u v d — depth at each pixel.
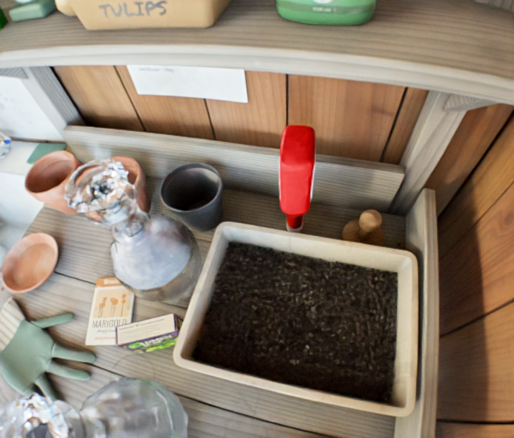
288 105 0.499
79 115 0.619
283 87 0.472
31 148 0.758
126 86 0.543
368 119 0.482
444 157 0.505
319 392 0.342
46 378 0.433
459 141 0.469
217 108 0.541
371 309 0.427
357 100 0.458
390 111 0.459
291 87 0.468
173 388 0.427
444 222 0.611
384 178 0.480
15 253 0.550
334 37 0.222
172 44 0.234
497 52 0.206
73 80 0.556
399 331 0.397
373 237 0.516
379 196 0.521
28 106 0.644
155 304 0.495
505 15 0.241
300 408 0.403
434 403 0.318
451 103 0.342
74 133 0.577
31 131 0.729
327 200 0.567
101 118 0.636
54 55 0.263
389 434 0.377
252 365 0.402
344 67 0.216
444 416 0.438
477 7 0.248
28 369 0.441
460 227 0.532
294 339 0.409
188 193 0.570
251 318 0.431
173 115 0.582
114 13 0.240
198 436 0.392
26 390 0.418
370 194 0.522
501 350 0.342
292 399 0.410
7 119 0.706
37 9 0.293
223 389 0.423
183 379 0.433
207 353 0.405
